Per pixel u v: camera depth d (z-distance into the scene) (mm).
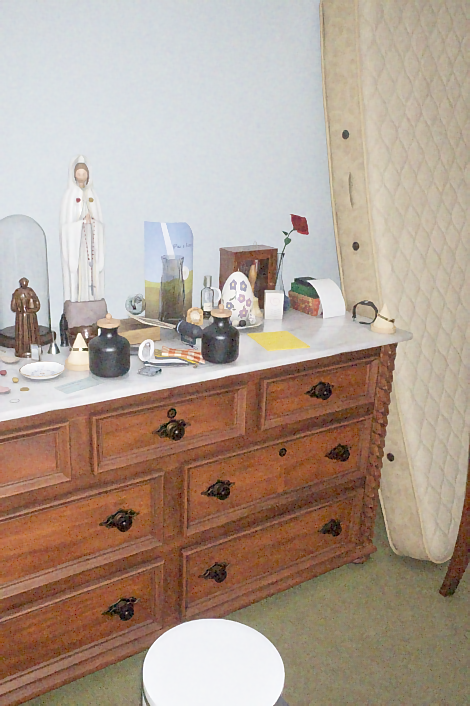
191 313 1943
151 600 1739
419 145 2133
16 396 1397
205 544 1774
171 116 1919
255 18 1977
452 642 1884
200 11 1875
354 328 1982
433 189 2188
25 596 1524
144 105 1864
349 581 2124
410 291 2130
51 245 1832
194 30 1882
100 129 1815
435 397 2177
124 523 1576
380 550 2289
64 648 1628
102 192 1870
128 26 1776
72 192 1702
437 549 2123
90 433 1486
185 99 1927
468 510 1921
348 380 1919
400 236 2107
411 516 2130
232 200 2117
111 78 1791
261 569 1947
